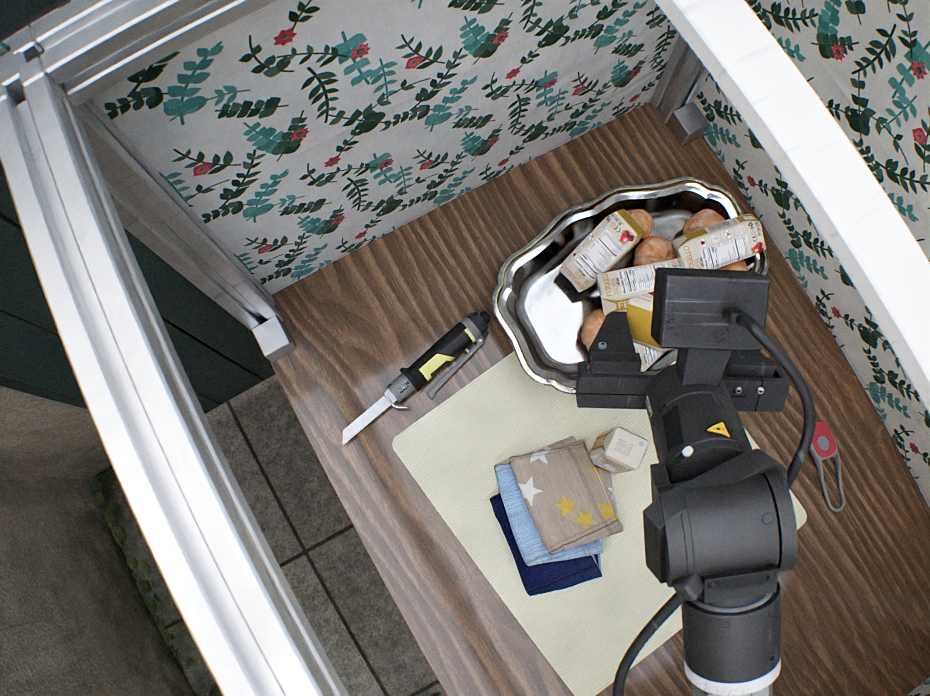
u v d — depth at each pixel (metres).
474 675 0.813
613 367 0.496
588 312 0.899
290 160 0.646
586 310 0.900
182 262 0.626
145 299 0.348
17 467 1.291
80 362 0.315
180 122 0.513
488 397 0.880
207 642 0.289
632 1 0.687
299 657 0.289
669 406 0.449
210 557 0.305
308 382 0.886
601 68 0.798
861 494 0.855
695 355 0.438
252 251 0.771
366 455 0.868
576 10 0.654
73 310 0.320
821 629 0.820
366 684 1.525
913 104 0.581
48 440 1.263
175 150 0.540
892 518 0.848
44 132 0.340
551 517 0.809
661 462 0.432
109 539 1.558
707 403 0.435
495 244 0.924
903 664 0.808
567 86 0.798
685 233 0.895
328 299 0.908
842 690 0.803
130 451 0.306
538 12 0.626
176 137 0.526
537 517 0.810
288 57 0.513
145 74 0.447
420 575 0.838
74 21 0.356
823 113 0.324
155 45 0.379
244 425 1.646
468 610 0.829
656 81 0.912
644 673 0.812
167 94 0.477
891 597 0.827
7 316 0.802
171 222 0.557
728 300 0.422
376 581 1.574
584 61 0.761
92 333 0.321
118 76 0.384
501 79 0.709
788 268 0.918
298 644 0.295
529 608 0.827
